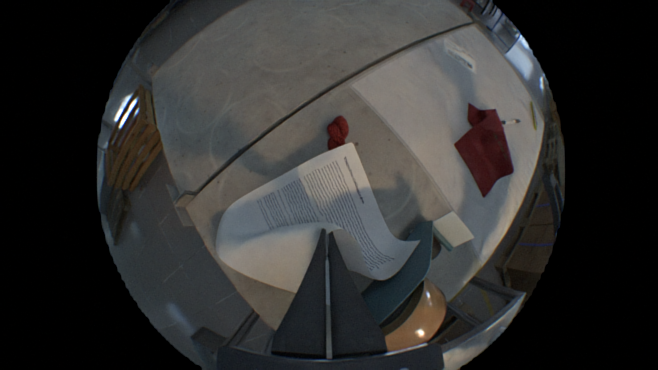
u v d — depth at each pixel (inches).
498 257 47.72
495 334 10.84
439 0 15.78
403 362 2.01
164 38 66.09
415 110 12.40
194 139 12.00
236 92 12.59
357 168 11.14
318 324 3.36
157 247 47.27
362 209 11.00
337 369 2.05
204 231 10.97
